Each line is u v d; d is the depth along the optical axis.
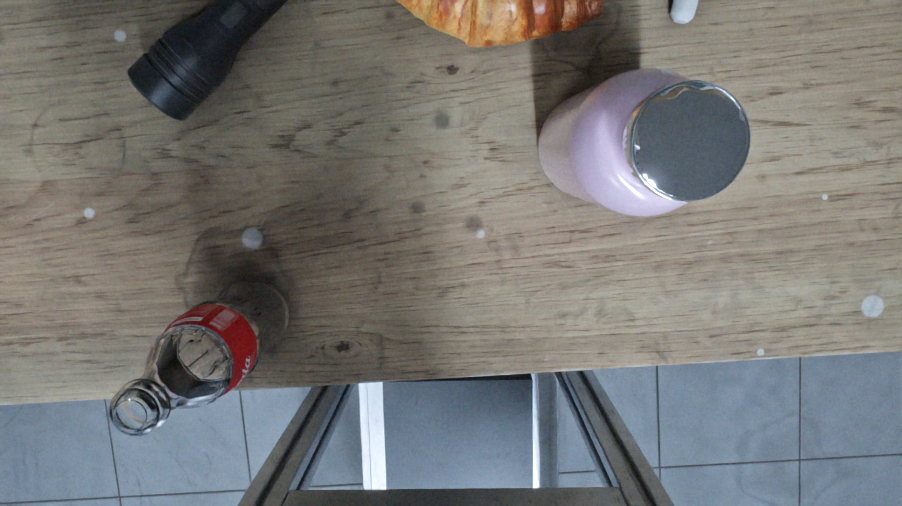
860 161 0.429
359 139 0.436
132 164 0.442
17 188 0.446
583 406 0.776
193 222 0.447
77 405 1.405
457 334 0.453
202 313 0.356
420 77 0.429
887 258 0.438
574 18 0.397
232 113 0.435
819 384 1.357
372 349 0.456
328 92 0.432
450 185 0.439
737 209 0.436
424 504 0.572
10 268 0.455
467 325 0.452
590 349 0.452
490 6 0.383
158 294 0.455
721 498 1.398
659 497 0.570
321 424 0.746
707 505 1.401
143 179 0.443
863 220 0.435
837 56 0.420
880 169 0.430
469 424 1.123
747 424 1.373
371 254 0.447
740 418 1.371
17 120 0.440
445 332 0.453
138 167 0.442
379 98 0.431
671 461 1.389
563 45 0.424
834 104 0.425
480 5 0.385
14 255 0.453
